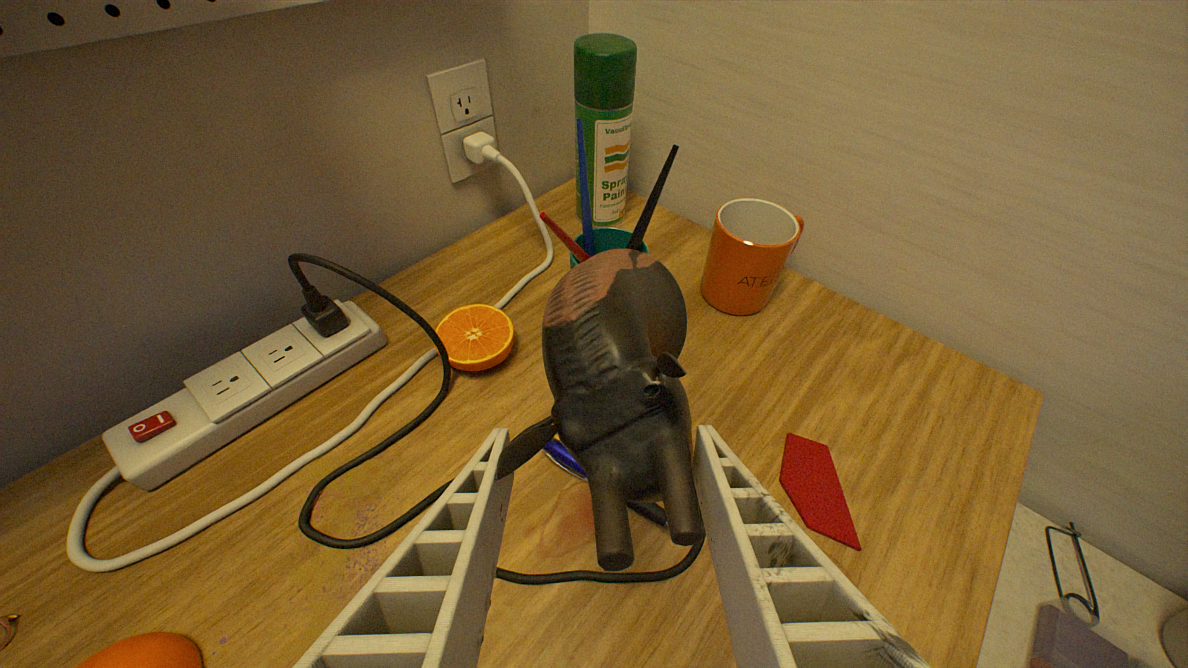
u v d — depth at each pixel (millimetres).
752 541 94
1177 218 334
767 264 438
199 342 409
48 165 289
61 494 340
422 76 439
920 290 482
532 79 539
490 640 293
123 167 315
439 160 500
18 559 311
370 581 82
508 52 496
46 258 309
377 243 494
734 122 511
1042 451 493
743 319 492
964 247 433
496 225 582
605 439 124
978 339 472
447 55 447
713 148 546
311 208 423
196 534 326
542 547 331
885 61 393
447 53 446
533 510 348
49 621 289
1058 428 470
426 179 499
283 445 374
